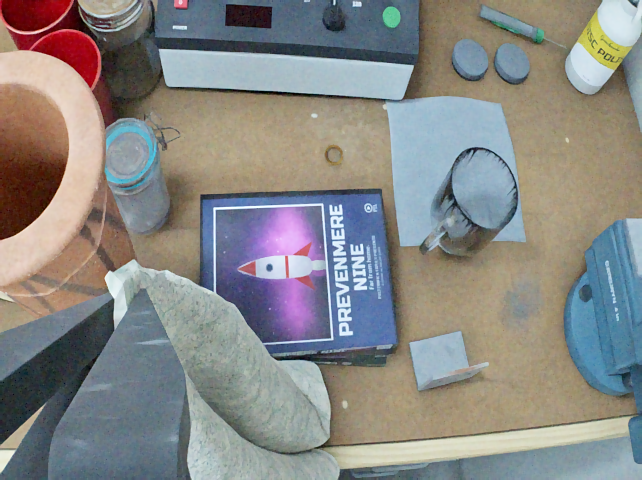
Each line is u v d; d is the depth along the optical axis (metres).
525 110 0.662
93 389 0.085
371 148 0.614
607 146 0.662
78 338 0.115
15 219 0.341
